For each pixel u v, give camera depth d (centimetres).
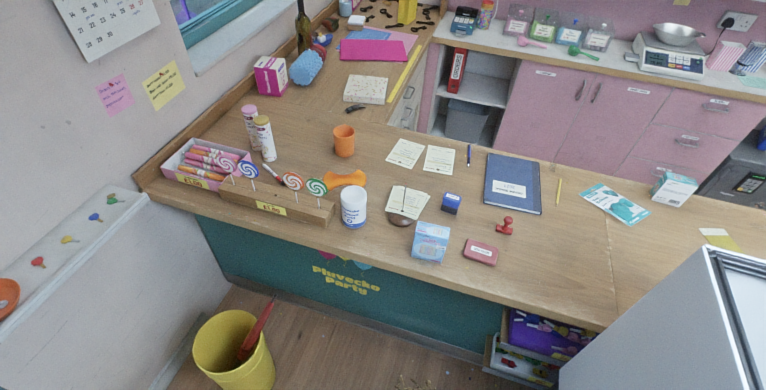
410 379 170.0
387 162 137.0
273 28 177.0
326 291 165.2
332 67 183.0
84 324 117.7
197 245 163.0
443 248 102.4
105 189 110.8
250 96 162.3
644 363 69.6
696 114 205.2
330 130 148.5
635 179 244.0
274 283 176.0
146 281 139.0
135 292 135.1
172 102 129.3
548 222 120.8
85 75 98.6
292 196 116.5
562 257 111.5
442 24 230.0
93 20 94.9
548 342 122.8
